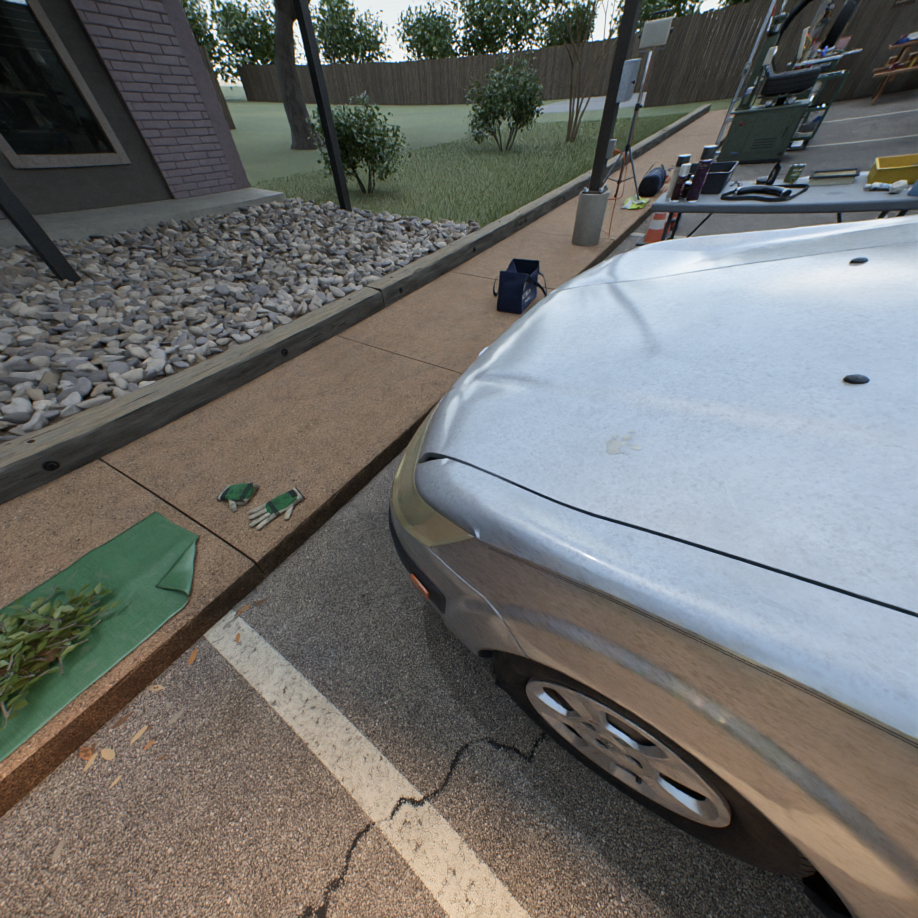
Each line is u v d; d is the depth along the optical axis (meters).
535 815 1.010
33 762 1.108
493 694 1.195
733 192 2.446
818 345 0.779
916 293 0.838
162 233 4.443
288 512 1.604
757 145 6.652
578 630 0.629
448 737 1.125
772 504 0.585
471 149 10.023
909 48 9.208
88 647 1.270
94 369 2.227
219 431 2.047
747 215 4.779
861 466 0.593
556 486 0.715
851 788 0.490
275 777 1.088
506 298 2.917
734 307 0.961
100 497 1.737
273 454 1.897
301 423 2.072
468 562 0.748
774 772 0.527
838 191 2.273
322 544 1.619
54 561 1.511
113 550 1.525
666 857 0.964
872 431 0.621
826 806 0.512
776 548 0.545
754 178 6.060
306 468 1.815
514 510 0.668
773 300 0.941
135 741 1.174
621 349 0.956
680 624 0.514
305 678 1.253
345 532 1.658
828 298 0.893
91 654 1.254
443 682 1.223
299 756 1.115
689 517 0.605
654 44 4.421
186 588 1.371
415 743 1.119
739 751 0.543
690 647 0.520
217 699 1.229
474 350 2.588
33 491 1.781
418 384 2.310
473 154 9.095
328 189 6.671
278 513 1.602
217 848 1.009
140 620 1.318
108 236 4.168
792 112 6.336
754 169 6.486
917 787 0.447
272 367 2.506
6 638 1.229
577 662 0.658
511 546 0.651
